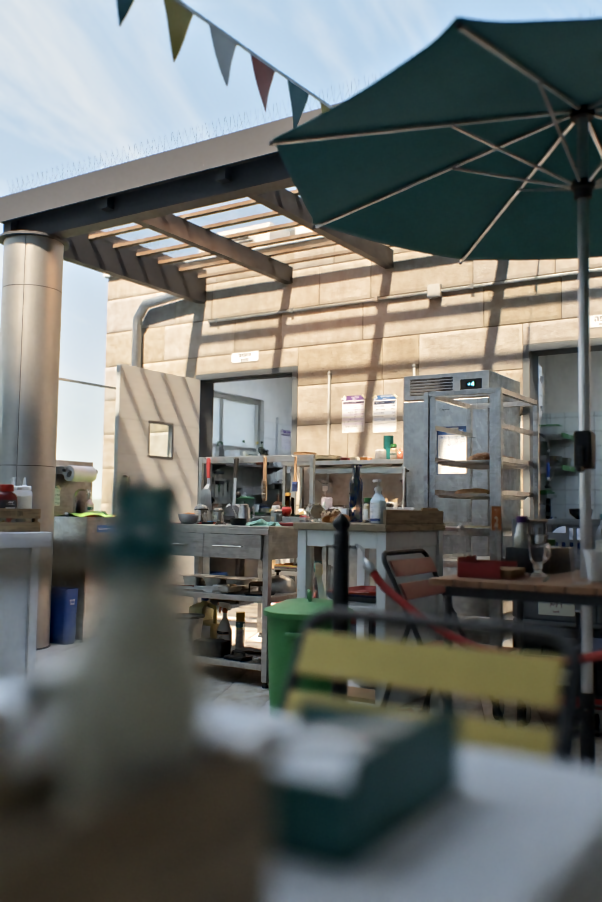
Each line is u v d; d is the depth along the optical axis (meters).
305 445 7.158
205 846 0.407
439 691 1.137
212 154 5.043
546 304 6.142
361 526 3.581
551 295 6.127
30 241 5.890
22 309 5.856
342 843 0.516
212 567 9.177
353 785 0.520
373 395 6.845
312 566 5.056
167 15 2.942
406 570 3.219
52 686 0.465
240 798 0.429
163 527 0.416
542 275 6.178
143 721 0.396
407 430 5.935
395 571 3.138
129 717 0.391
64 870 0.340
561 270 6.101
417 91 2.546
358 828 0.524
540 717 4.081
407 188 3.418
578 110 3.027
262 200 5.385
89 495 6.474
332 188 3.269
